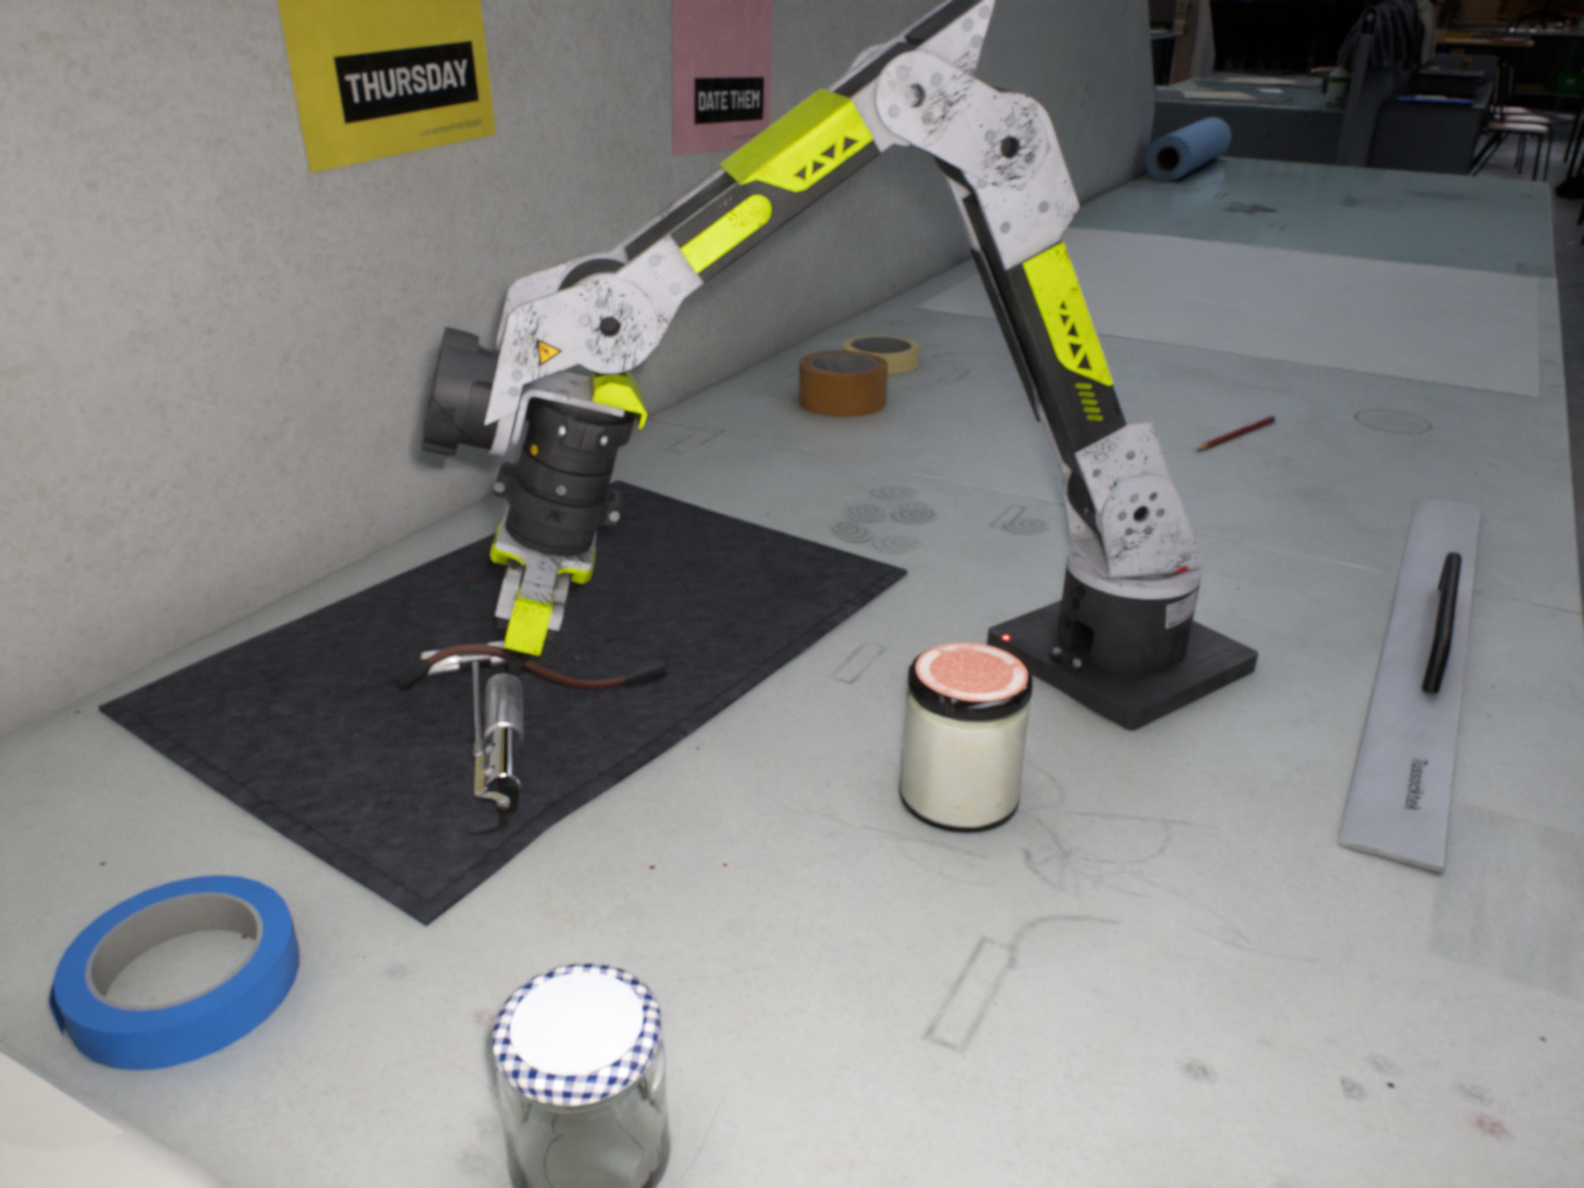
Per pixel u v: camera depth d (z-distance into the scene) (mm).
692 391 1443
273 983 581
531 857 689
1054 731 808
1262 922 646
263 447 922
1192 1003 595
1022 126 665
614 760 767
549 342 666
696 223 654
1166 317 1784
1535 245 2309
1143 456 785
